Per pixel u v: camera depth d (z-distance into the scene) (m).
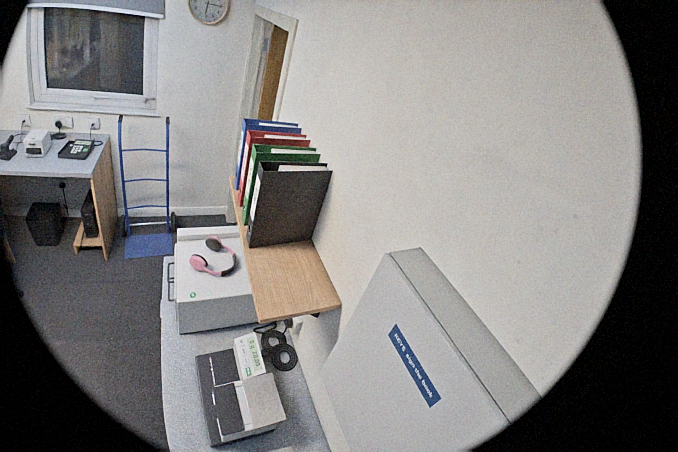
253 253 0.944
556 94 0.361
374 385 0.543
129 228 2.446
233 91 2.483
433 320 0.429
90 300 1.888
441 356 0.403
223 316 1.141
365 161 0.779
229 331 1.184
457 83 0.518
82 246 2.253
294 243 1.032
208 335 1.142
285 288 0.857
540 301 0.365
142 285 2.137
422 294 0.472
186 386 0.946
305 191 0.928
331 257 0.934
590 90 0.319
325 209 0.985
